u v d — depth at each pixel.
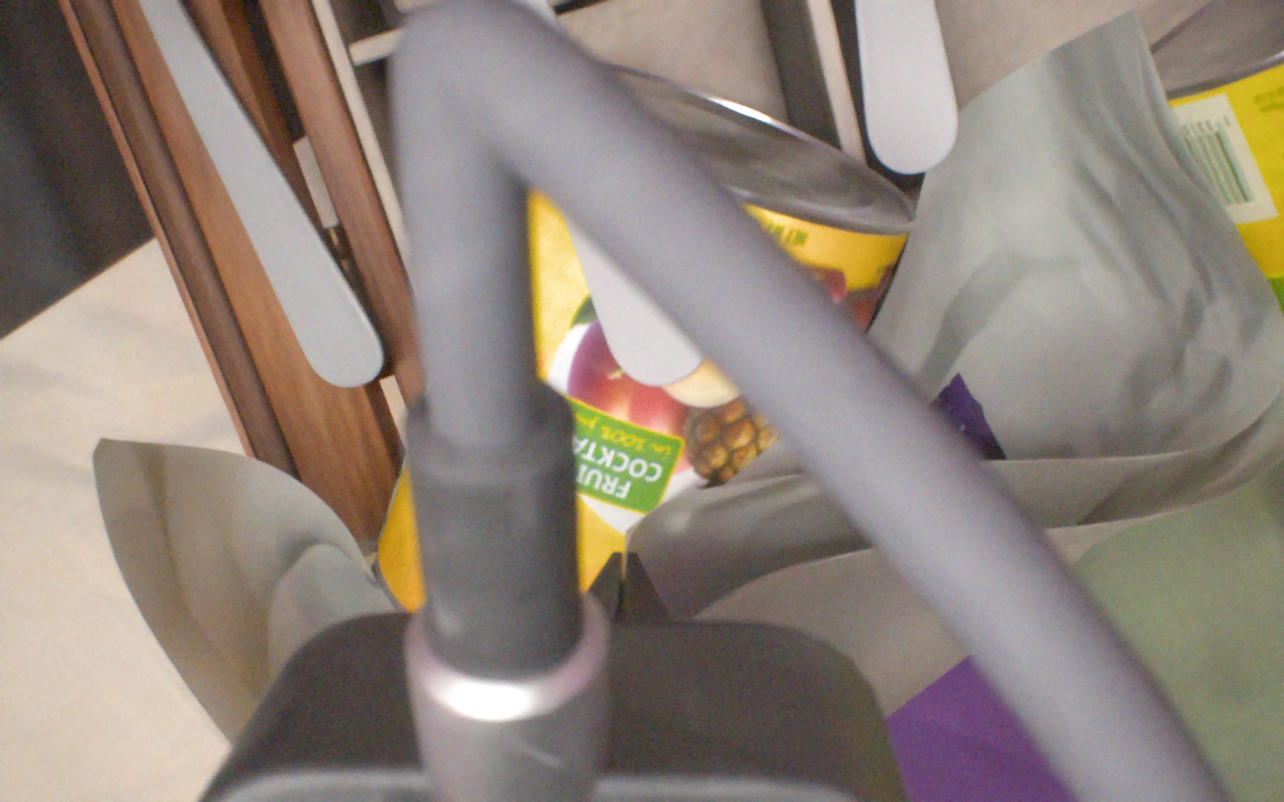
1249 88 0.232
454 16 0.053
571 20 0.297
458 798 0.081
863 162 0.300
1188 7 0.293
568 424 0.068
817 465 0.055
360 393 0.308
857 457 0.054
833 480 0.055
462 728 0.076
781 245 0.055
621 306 0.228
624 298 0.228
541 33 0.053
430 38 0.053
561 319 0.242
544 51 0.053
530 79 0.053
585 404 0.245
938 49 0.262
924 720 0.411
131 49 0.286
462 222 0.056
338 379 0.306
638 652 0.100
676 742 0.087
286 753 0.085
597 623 0.079
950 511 0.054
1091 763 0.056
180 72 0.278
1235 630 0.397
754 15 0.311
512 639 0.073
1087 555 0.390
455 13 0.053
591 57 0.054
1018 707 0.057
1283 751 0.411
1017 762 0.415
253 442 0.316
